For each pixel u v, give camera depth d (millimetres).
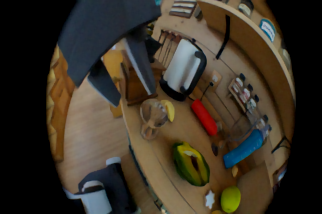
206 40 343
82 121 469
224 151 274
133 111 183
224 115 358
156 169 127
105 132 683
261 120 148
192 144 216
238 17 80
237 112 291
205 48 364
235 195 71
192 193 116
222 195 105
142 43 53
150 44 136
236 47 221
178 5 369
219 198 112
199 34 362
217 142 290
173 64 272
